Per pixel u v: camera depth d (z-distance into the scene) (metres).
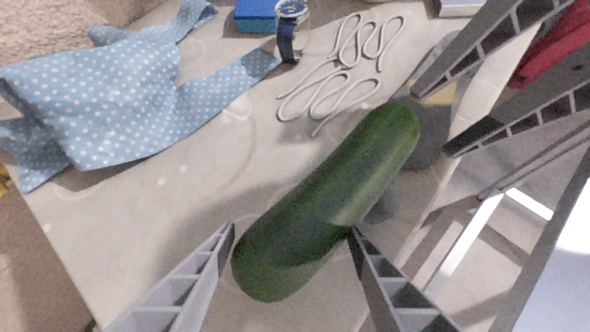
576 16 0.909
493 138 0.143
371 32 0.347
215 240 0.128
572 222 0.388
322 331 0.187
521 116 0.132
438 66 0.121
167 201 0.251
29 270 0.509
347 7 0.381
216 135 0.285
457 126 0.262
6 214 0.426
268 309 0.197
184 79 0.336
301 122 0.283
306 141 0.270
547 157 0.675
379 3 0.378
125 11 0.407
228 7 0.411
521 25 0.110
